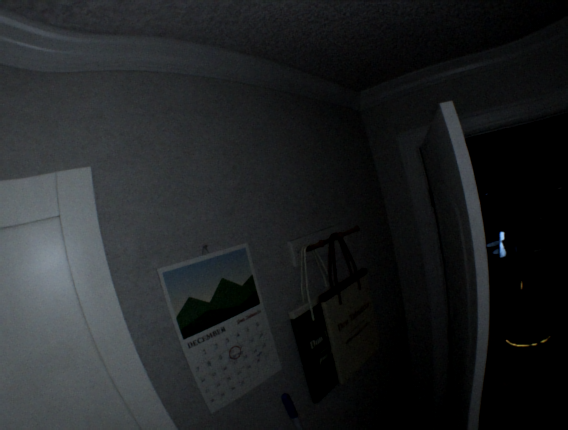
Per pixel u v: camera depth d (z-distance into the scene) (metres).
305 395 0.903
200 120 0.788
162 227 0.662
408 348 1.590
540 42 0.845
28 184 0.307
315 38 0.870
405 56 1.090
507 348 2.071
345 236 1.193
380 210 1.529
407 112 1.403
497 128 1.131
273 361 0.825
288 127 1.073
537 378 1.404
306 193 1.083
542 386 1.405
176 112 0.732
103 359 0.356
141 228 0.622
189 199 0.729
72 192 0.372
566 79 0.830
